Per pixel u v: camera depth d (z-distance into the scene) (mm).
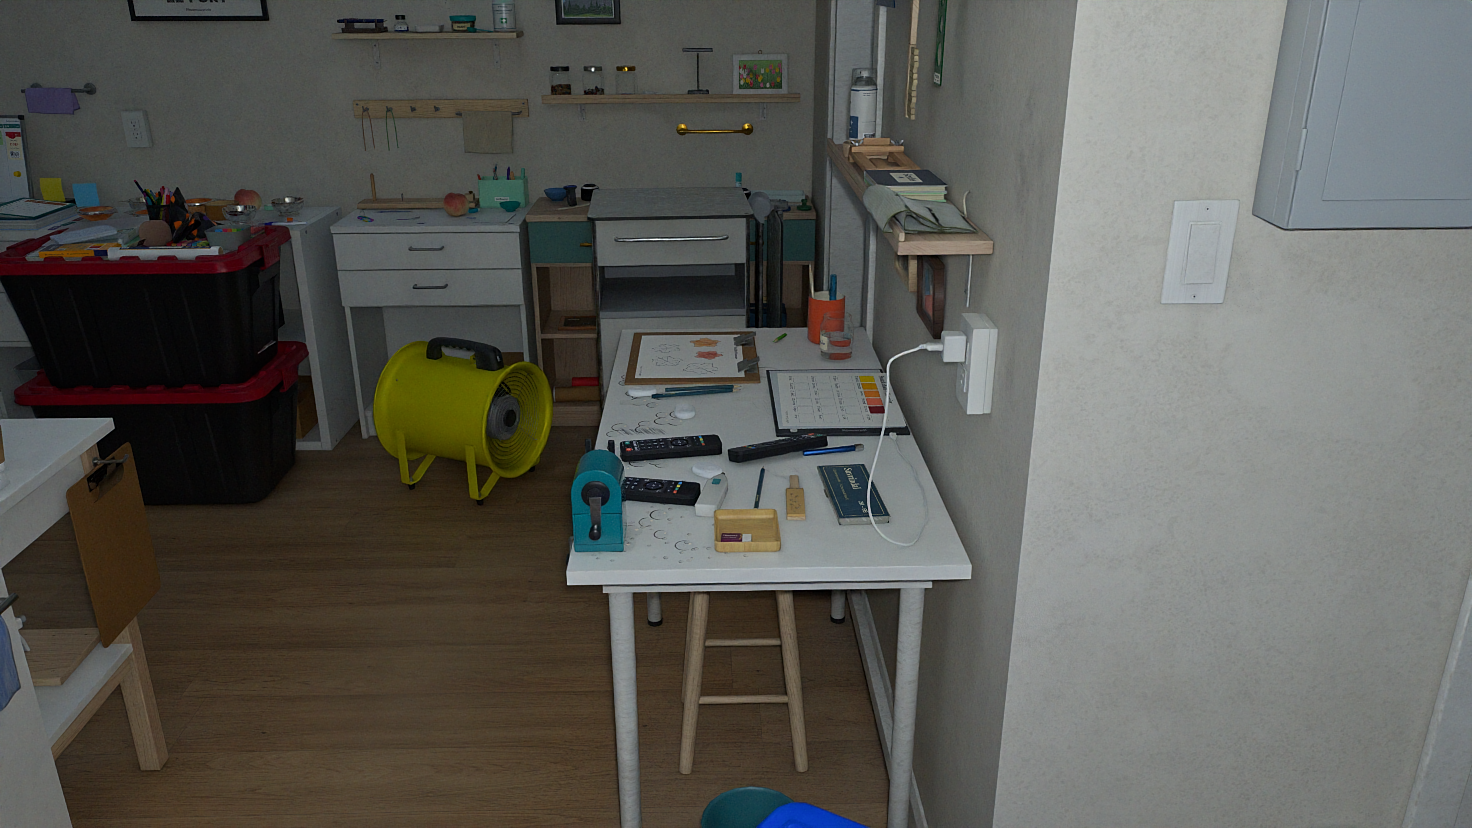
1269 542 1349
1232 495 1324
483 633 2713
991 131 1460
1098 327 1244
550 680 2531
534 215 3626
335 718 2405
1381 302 1241
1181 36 1132
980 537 1545
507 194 3827
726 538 1552
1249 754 1464
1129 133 1167
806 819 1263
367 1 3690
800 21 3745
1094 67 1141
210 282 3079
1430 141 1096
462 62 3767
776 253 3223
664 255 3086
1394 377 1274
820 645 2659
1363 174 1107
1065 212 1195
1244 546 1350
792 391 2119
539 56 3766
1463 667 1403
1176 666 1411
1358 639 1403
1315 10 1069
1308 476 1318
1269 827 1509
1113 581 1364
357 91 3794
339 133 3843
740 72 3777
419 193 3924
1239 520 1337
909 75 1806
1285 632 1396
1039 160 1251
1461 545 1357
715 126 3864
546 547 3120
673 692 2487
